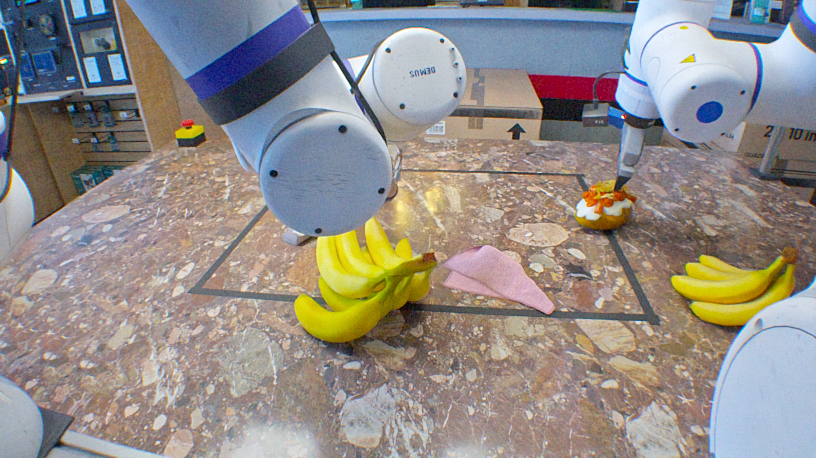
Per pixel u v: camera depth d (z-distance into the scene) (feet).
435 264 1.828
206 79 0.862
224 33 0.802
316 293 2.240
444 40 1.372
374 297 1.906
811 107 1.420
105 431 1.489
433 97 1.369
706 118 1.473
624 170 2.228
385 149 1.018
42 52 7.244
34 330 1.972
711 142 4.982
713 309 1.888
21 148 8.104
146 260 2.544
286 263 2.489
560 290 2.206
